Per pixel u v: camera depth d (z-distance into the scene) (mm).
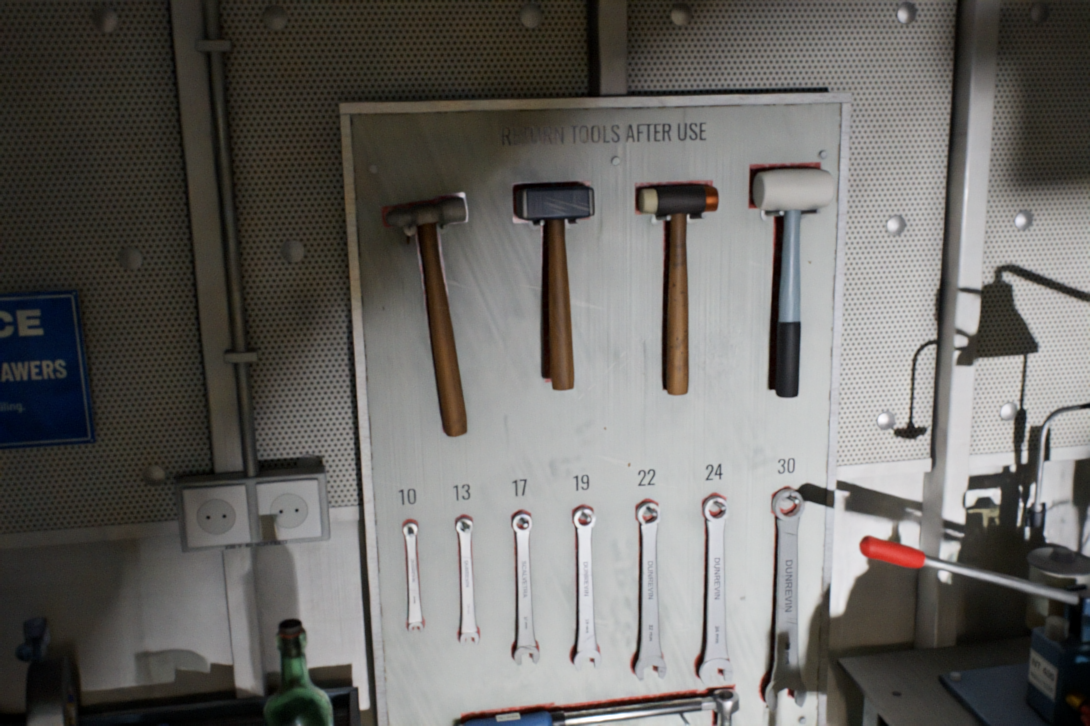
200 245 1463
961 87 1631
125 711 1583
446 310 1478
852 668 1752
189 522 1498
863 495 1805
